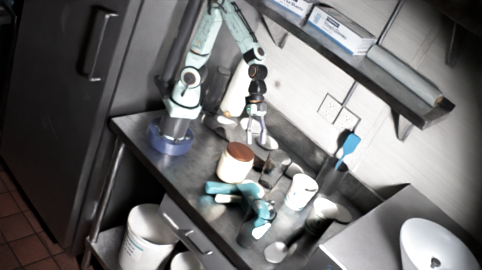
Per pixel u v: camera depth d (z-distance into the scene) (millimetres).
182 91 1638
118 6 1579
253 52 1443
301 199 1732
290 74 2083
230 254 1488
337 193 1969
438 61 1656
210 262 1609
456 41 1500
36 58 2013
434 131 1712
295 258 1553
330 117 1977
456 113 1646
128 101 1845
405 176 1817
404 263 1219
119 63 1685
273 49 2117
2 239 2196
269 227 1594
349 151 1843
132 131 1761
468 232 1683
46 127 2050
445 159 1701
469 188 1657
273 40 2109
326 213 1728
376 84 1547
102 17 1647
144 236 2209
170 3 1666
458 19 1334
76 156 1918
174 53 1663
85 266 2197
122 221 2376
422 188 1779
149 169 1676
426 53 1680
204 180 1698
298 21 1768
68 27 1803
